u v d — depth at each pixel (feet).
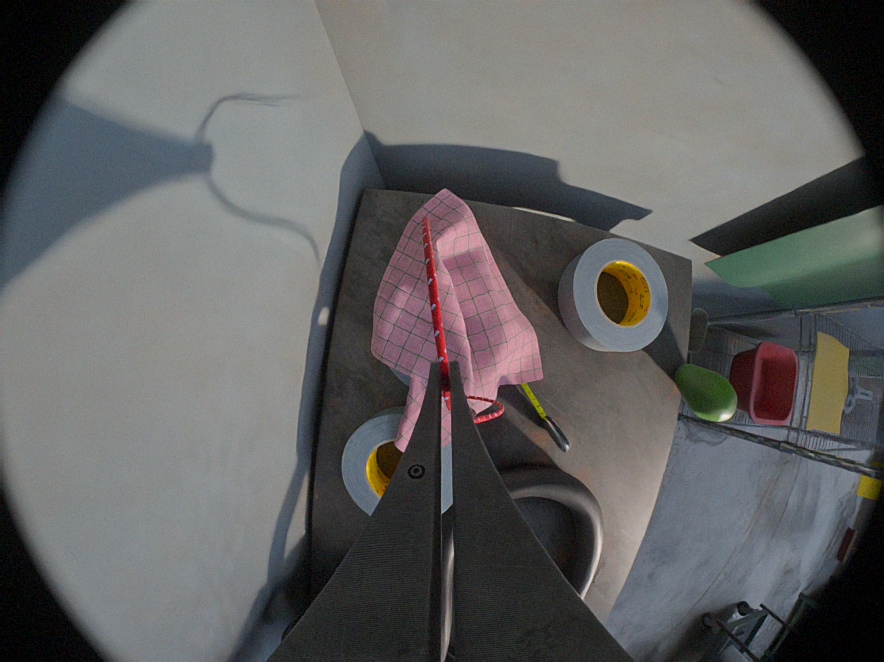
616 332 0.968
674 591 3.121
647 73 0.529
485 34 0.557
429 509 0.204
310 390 1.095
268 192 0.614
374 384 1.138
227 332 0.579
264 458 0.790
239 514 0.654
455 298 0.951
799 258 0.770
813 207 0.634
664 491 3.192
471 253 1.011
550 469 1.051
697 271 1.670
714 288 1.843
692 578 3.119
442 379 0.368
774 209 0.783
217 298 0.528
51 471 0.184
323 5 0.476
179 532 0.426
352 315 1.147
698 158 0.756
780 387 2.423
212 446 0.553
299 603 1.055
